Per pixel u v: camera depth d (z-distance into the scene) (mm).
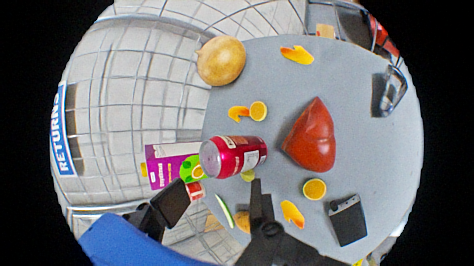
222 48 170
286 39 160
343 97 115
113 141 214
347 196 112
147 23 120
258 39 206
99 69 92
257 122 236
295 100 175
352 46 69
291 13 410
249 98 246
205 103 410
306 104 162
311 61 138
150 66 215
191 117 396
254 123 242
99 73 99
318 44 118
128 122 238
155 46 190
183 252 599
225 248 761
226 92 298
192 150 246
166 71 258
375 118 76
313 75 144
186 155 219
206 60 188
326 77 128
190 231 737
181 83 281
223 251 726
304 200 170
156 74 242
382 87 52
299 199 177
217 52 174
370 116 83
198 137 456
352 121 109
